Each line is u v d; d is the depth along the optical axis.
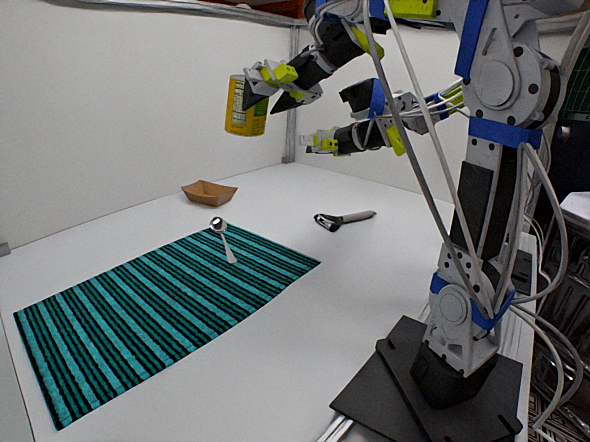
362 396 0.380
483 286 0.259
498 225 0.295
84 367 0.409
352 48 0.432
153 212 0.958
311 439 0.347
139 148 0.959
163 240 0.800
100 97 0.800
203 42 1.000
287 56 1.333
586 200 1.054
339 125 1.332
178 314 0.547
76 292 0.572
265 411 0.385
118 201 0.954
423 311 0.548
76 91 0.735
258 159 1.397
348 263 0.732
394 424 0.336
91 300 0.556
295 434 0.354
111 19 0.730
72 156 0.790
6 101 0.604
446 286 0.326
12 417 0.268
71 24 0.655
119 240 0.789
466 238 0.244
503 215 0.294
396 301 0.606
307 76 0.484
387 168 1.256
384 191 1.202
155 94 0.938
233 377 0.436
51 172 0.752
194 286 0.626
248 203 1.043
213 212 0.970
